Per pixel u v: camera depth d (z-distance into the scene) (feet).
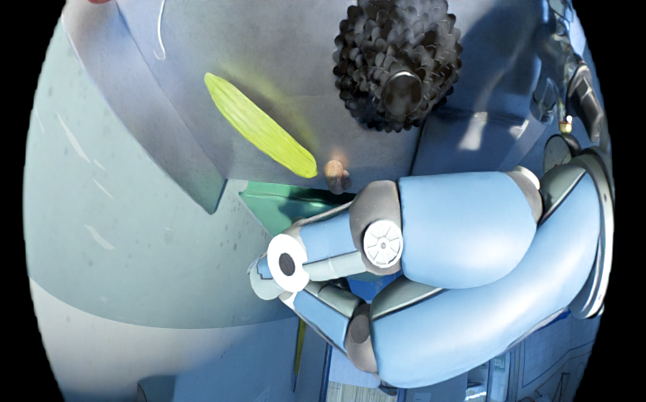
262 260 0.362
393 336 0.194
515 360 3.320
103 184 0.394
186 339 0.882
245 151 0.919
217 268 1.239
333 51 0.455
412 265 0.200
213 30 0.424
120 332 0.429
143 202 0.618
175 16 0.364
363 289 11.336
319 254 0.273
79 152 0.258
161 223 0.736
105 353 0.311
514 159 0.501
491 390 3.312
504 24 0.214
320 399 4.479
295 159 0.730
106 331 0.350
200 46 0.466
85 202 0.306
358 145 0.733
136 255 0.577
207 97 0.650
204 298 1.086
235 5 0.368
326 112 0.636
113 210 0.452
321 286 0.347
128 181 0.526
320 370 4.874
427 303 0.185
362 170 0.856
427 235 0.184
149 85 0.533
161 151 0.670
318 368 4.906
